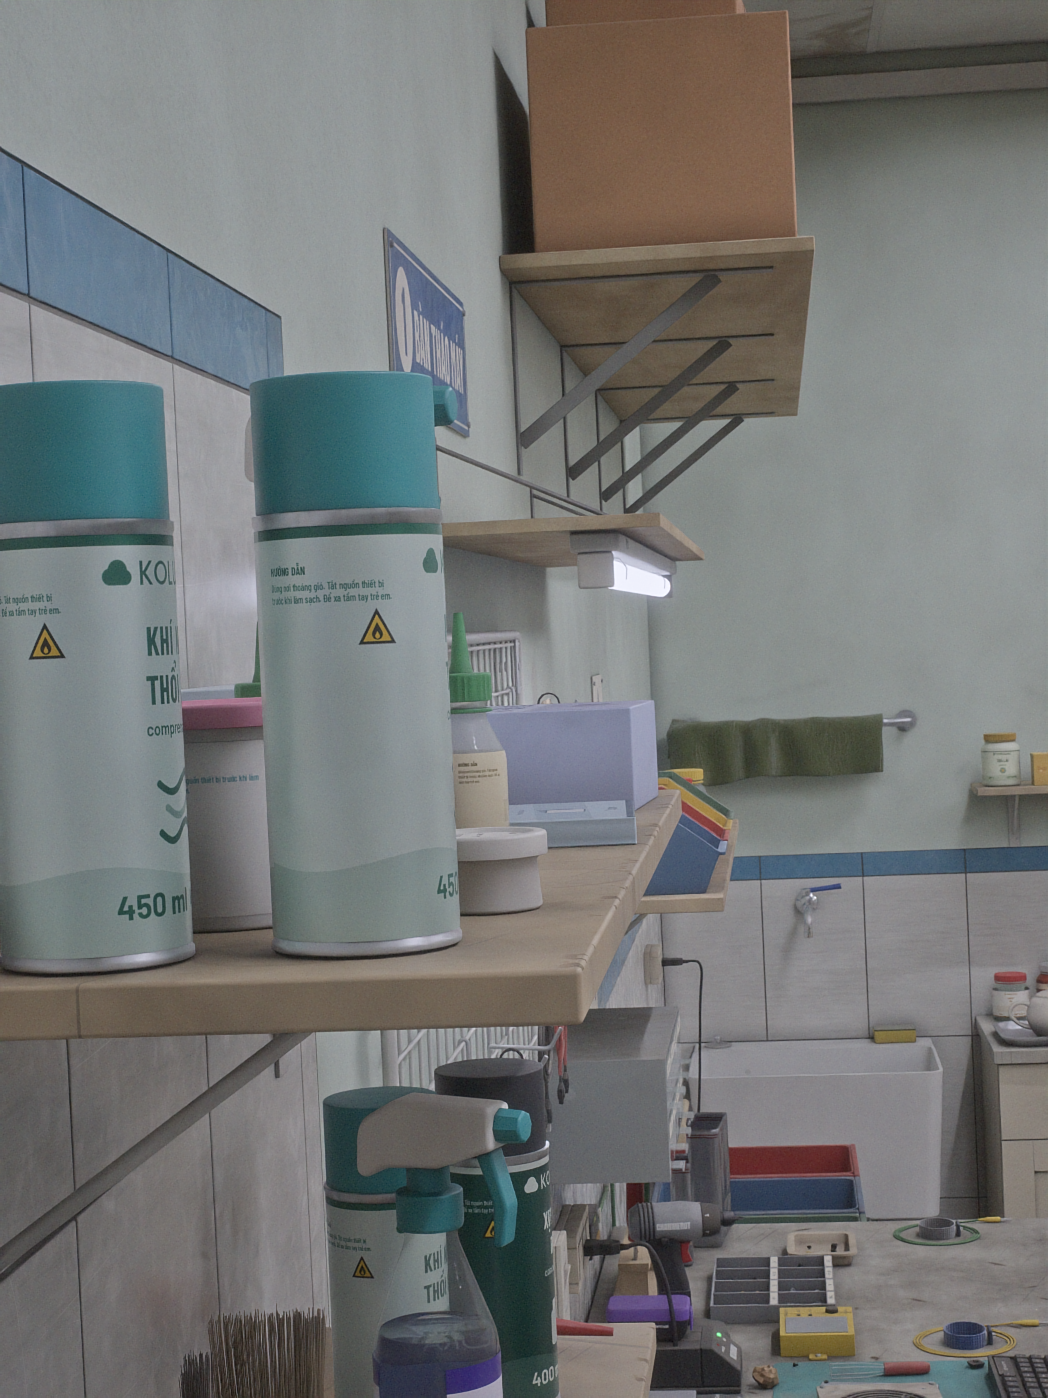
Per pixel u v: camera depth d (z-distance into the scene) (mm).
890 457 5898
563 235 2957
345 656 804
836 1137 5517
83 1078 1079
